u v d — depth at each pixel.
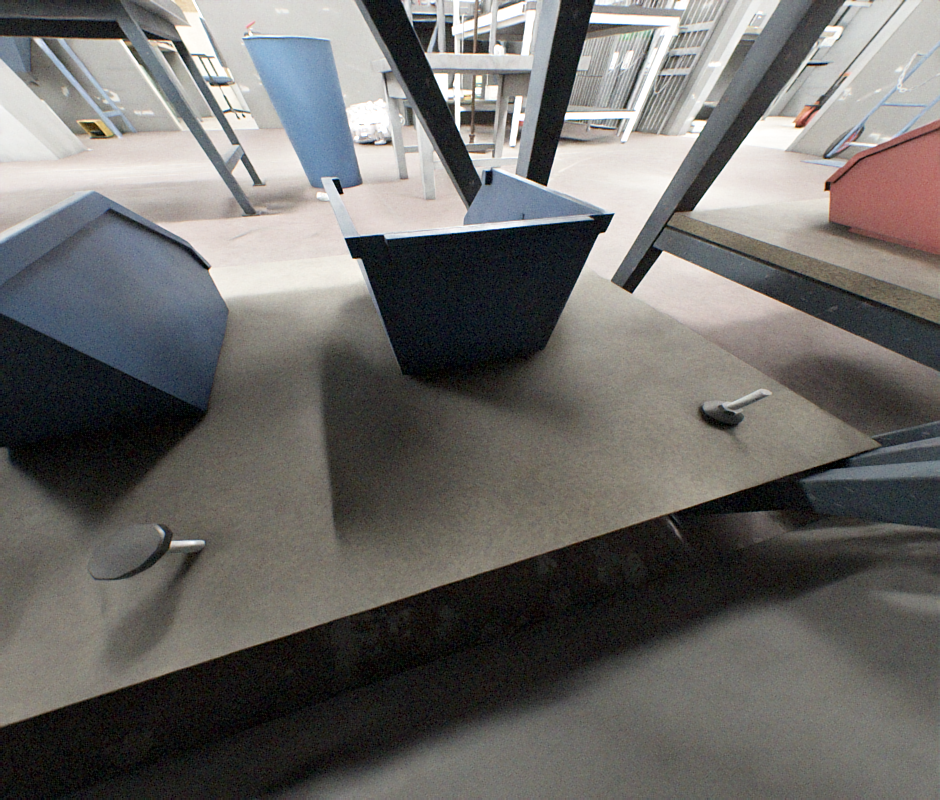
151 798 0.173
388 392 0.224
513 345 0.232
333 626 0.270
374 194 1.338
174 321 0.208
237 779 0.168
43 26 0.940
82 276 0.152
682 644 0.174
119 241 0.186
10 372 0.137
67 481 0.174
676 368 0.243
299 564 0.144
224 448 0.190
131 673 0.117
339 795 0.134
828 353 0.546
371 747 0.162
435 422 0.204
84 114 2.891
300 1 2.636
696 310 0.650
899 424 0.432
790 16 0.248
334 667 0.251
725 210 0.396
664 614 0.217
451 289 0.162
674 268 0.799
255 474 0.177
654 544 0.319
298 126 1.189
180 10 0.988
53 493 0.169
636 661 0.170
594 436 0.196
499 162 1.217
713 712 0.121
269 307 0.310
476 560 0.145
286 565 0.143
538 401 0.218
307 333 0.277
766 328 0.602
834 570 0.210
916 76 1.662
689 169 0.355
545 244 0.144
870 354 0.544
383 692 0.222
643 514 0.160
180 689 0.242
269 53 1.002
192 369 0.208
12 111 1.756
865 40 3.769
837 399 0.466
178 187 1.428
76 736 0.225
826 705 0.110
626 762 0.111
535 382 0.232
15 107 1.785
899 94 1.727
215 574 0.141
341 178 1.378
